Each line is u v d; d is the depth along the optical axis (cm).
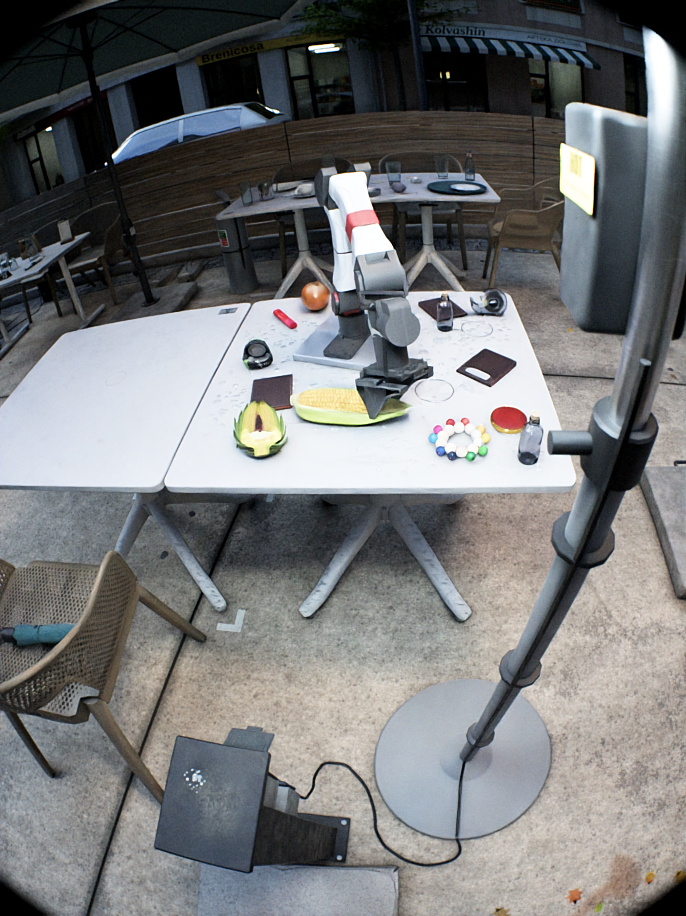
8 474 97.3
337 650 137.8
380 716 121.5
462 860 87.8
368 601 148.7
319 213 308.4
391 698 125.0
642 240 20.5
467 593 146.0
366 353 107.8
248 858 39.5
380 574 155.2
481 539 159.7
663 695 107.9
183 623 131.1
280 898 76.3
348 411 91.0
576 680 118.9
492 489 79.1
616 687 114.2
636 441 27.4
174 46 270.5
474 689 120.9
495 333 112.5
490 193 218.3
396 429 91.2
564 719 111.3
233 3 193.1
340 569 140.4
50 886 78.4
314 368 109.0
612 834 82.5
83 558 172.1
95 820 98.8
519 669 53.8
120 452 96.7
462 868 86.0
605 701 112.0
